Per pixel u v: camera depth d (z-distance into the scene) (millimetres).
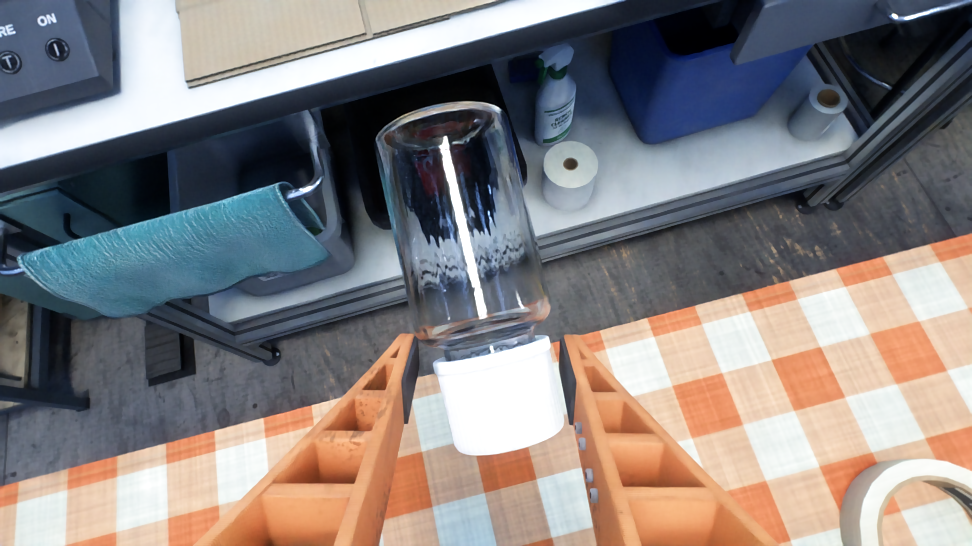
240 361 1338
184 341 1362
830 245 1327
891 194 1362
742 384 395
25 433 1315
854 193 1285
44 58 468
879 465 363
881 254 1309
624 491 92
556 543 368
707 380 398
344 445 106
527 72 1258
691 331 412
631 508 91
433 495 384
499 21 498
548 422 129
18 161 483
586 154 1078
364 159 979
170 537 388
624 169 1176
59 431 1310
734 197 1152
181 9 525
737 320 412
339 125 1270
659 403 395
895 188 1367
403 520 380
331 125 1263
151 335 1340
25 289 1124
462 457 392
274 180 1231
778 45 643
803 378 393
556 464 386
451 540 373
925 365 390
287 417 412
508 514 376
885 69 1494
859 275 417
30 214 915
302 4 514
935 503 359
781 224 1357
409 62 494
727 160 1165
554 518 373
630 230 1143
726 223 1369
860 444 375
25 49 466
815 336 403
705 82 999
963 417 376
